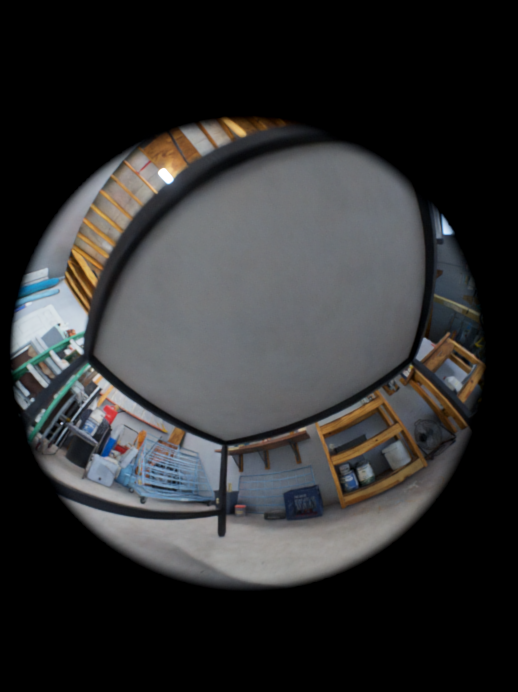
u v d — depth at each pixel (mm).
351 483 582
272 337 388
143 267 233
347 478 638
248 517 686
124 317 308
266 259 257
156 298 291
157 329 348
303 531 309
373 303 311
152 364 432
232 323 355
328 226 193
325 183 117
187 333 365
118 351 385
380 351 446
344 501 473
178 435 2575
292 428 762
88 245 1019
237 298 314
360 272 257
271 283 293
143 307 300
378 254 210
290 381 514
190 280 276
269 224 205
